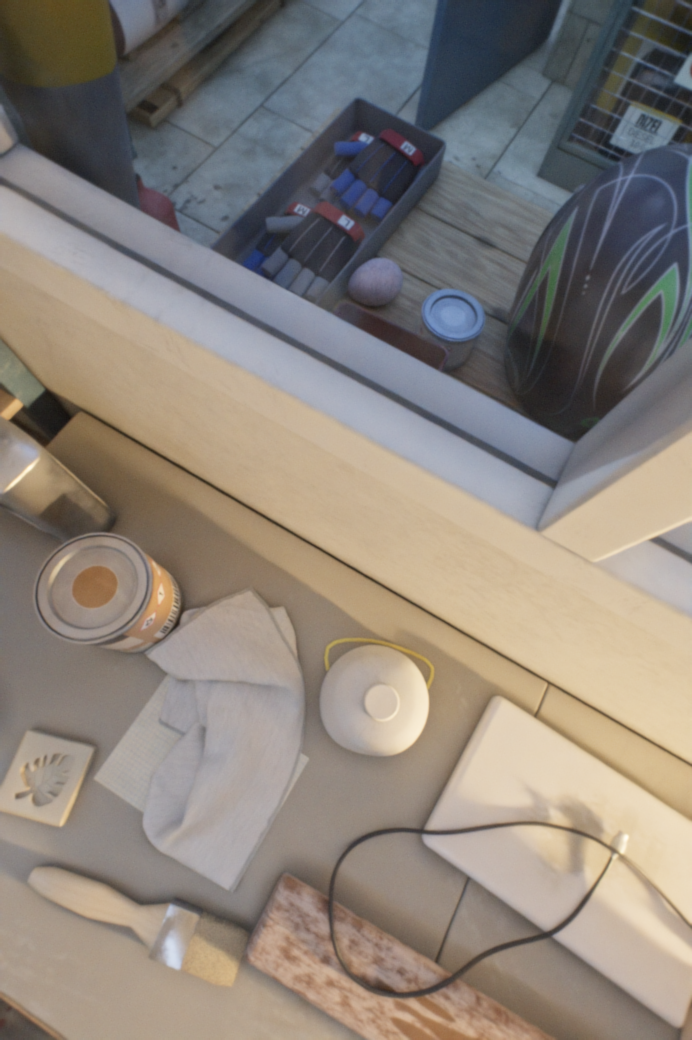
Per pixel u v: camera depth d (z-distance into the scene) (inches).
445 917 18.24
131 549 17.01
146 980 16.91
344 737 18.52
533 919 17.78
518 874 18.15
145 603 16.50
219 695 19.02
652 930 17.97
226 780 18.15
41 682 19.62
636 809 19.23
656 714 17.93
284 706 19.52
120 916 17.00
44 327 17.01
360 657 19.43
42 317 16.29
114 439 23.30
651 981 17.47
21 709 19.24
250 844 18.38
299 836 18.67
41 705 19.35
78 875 17.46
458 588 17.50
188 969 16.64
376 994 16.12
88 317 14.31
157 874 17.89
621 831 18.61
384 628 21.54
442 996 16.40
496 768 19.26
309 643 21.04
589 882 18.27
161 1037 16.49
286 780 19.13
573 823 18.85
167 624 19.46
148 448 23.86
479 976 17.77
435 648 21.45
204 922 17.08
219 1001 16.90
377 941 16.73
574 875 18.30
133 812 18.45
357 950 16.59
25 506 16.43
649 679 15.39
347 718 18.22
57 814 17.85
